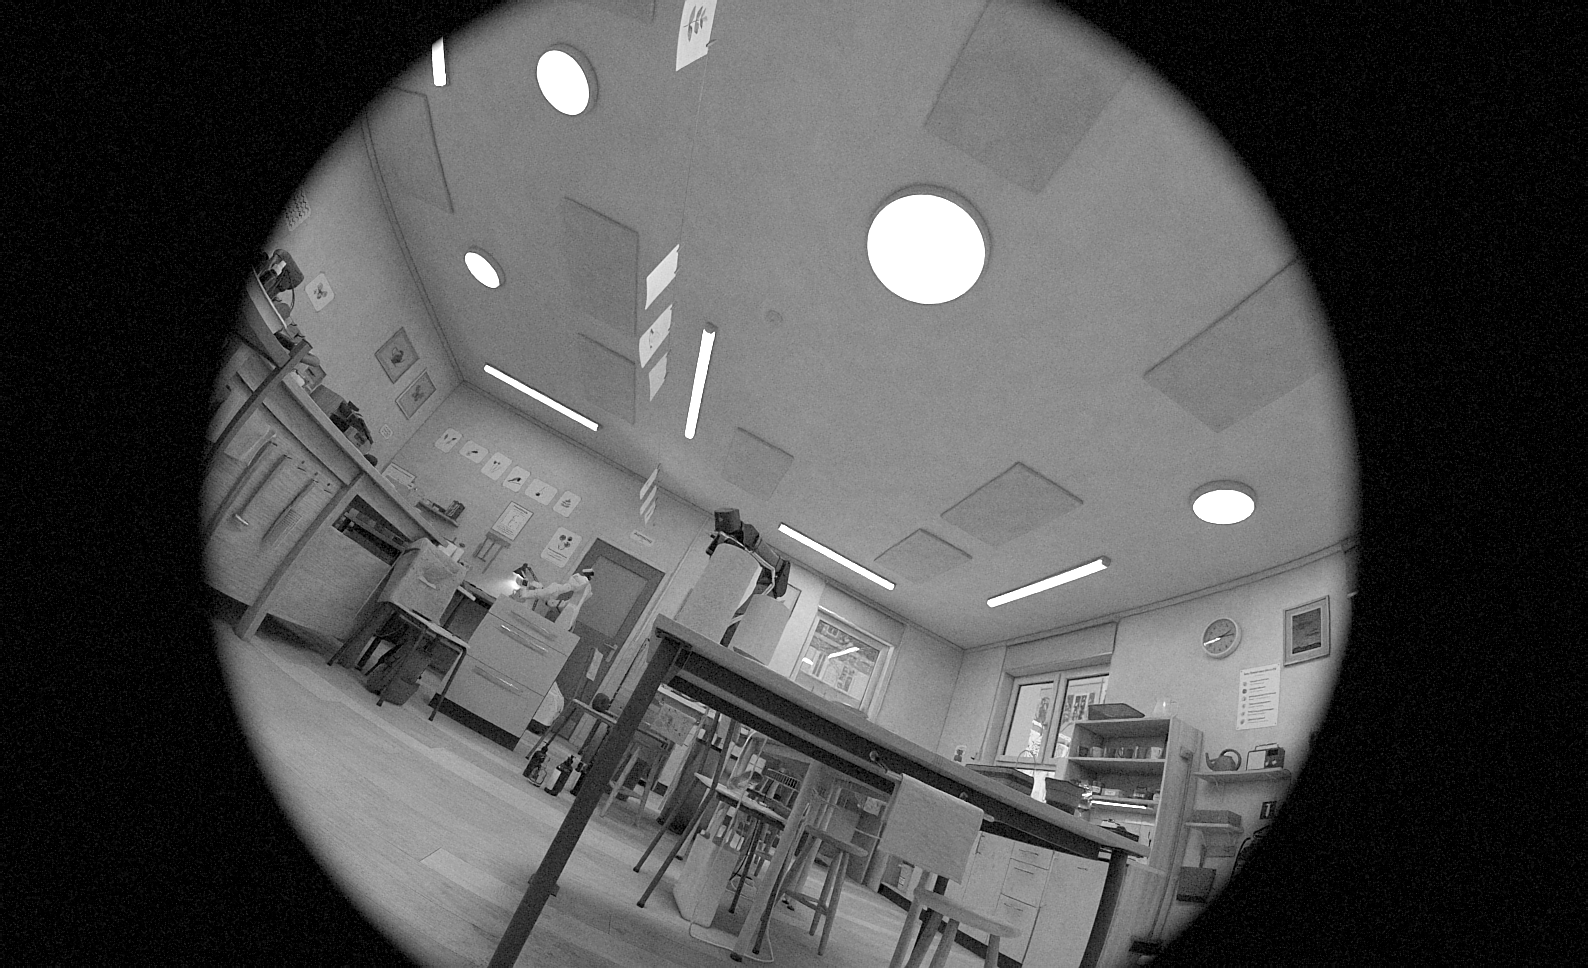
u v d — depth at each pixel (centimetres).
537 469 596.4
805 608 620.0
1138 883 251.1
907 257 246.7
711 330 350.6
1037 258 224.1
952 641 649.0
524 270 385.4
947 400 321.4
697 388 411.4
